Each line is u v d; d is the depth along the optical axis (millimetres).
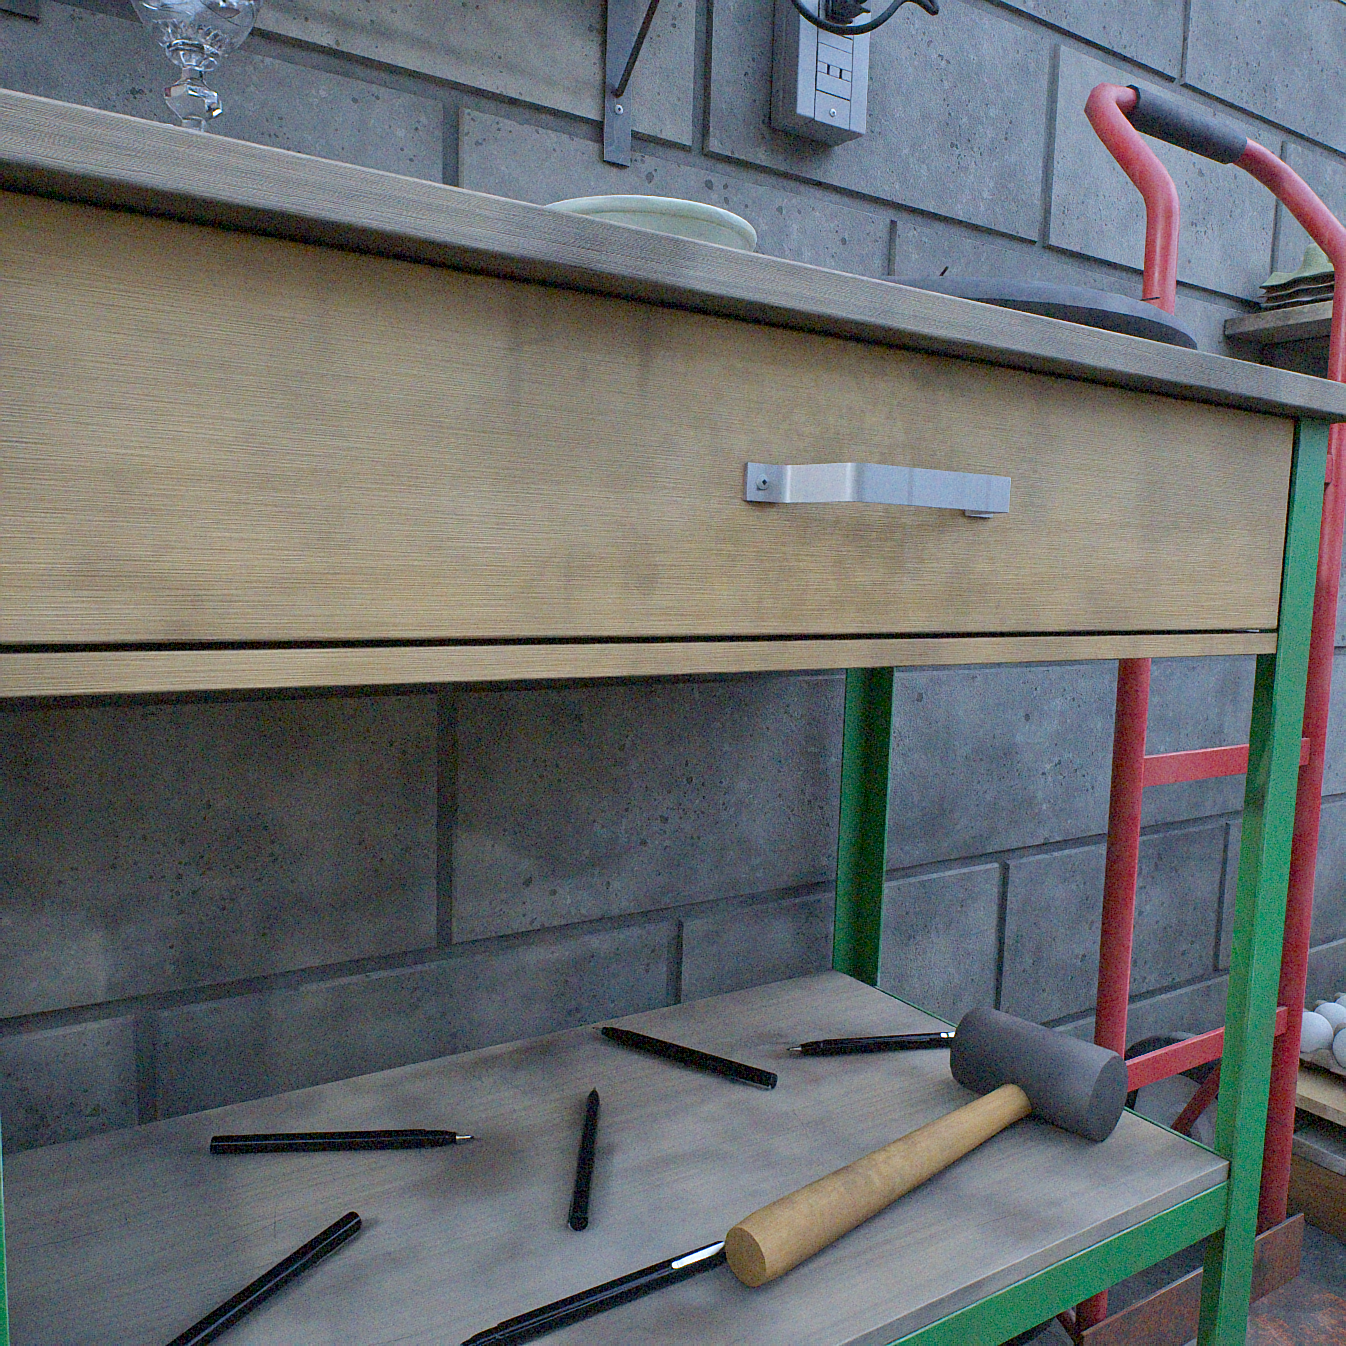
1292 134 1277
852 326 424
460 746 796
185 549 316
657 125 828
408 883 785
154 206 300
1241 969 685
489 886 820
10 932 654
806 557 439
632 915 897
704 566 413
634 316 386
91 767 668
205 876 710
